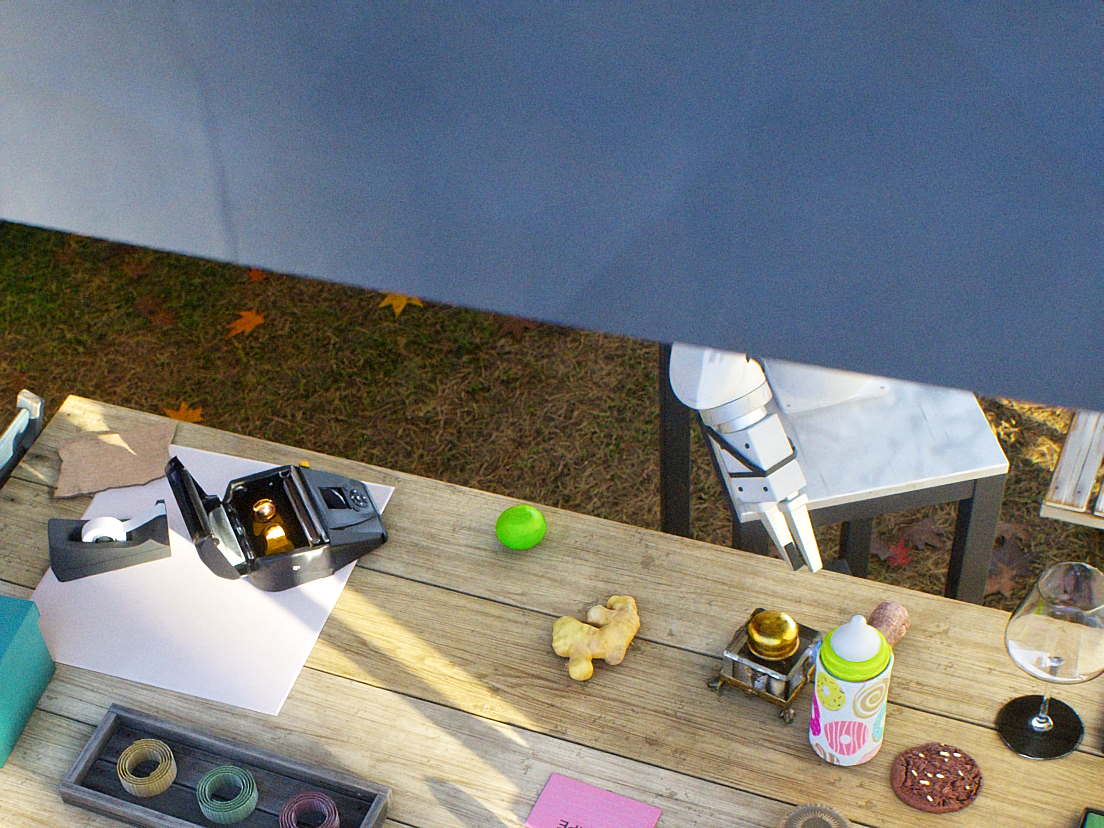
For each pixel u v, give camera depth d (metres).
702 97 0.778
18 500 2.483
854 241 0.792
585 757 2.076
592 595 2.219
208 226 0.964
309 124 0.886
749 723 2.069
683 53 0.766
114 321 3.870
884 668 1.904
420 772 2.100
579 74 0.797
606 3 0.762
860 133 0.756
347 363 3.666
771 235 0.809
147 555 2.358
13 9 0.911
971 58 0.712
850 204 0.780
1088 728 1.994
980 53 0.708
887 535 3.176
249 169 0.923
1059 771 1.968
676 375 1.990
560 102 0.811
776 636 2.026
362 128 0.873
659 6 0.752
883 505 2.244
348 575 2.302
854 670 1.893
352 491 2.332
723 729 2.070
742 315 0.848
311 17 0.836
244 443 2.479
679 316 0.865
